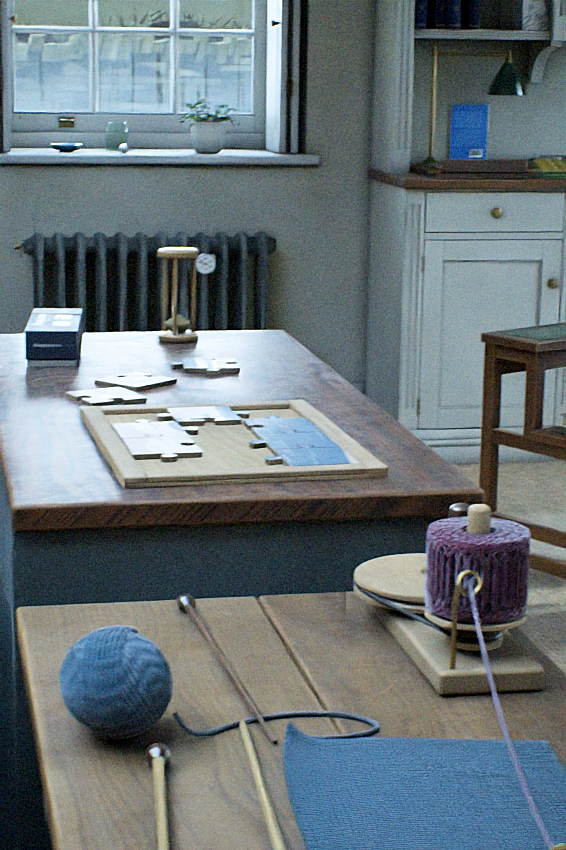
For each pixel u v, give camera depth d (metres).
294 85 5.514
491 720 1.306
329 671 1.402
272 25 5.482
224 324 5.454
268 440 1.799
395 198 5.339
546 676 1.399
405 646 1.441
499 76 5.531
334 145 5.583
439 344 5.345
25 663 1.419
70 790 1.172
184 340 2.429
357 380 5.759
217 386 2.129
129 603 1.563
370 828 1.114
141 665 1.227
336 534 1.650
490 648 1.380
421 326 5.323
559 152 5.734
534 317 5.394
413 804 1.151
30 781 1.641
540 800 1.160
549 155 5.615
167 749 1.207
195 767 1.213
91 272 5.515
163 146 5.752
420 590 1.473
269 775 1.202
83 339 2.446
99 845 1.093
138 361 2.285
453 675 1.347
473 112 5.350
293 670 1.404
